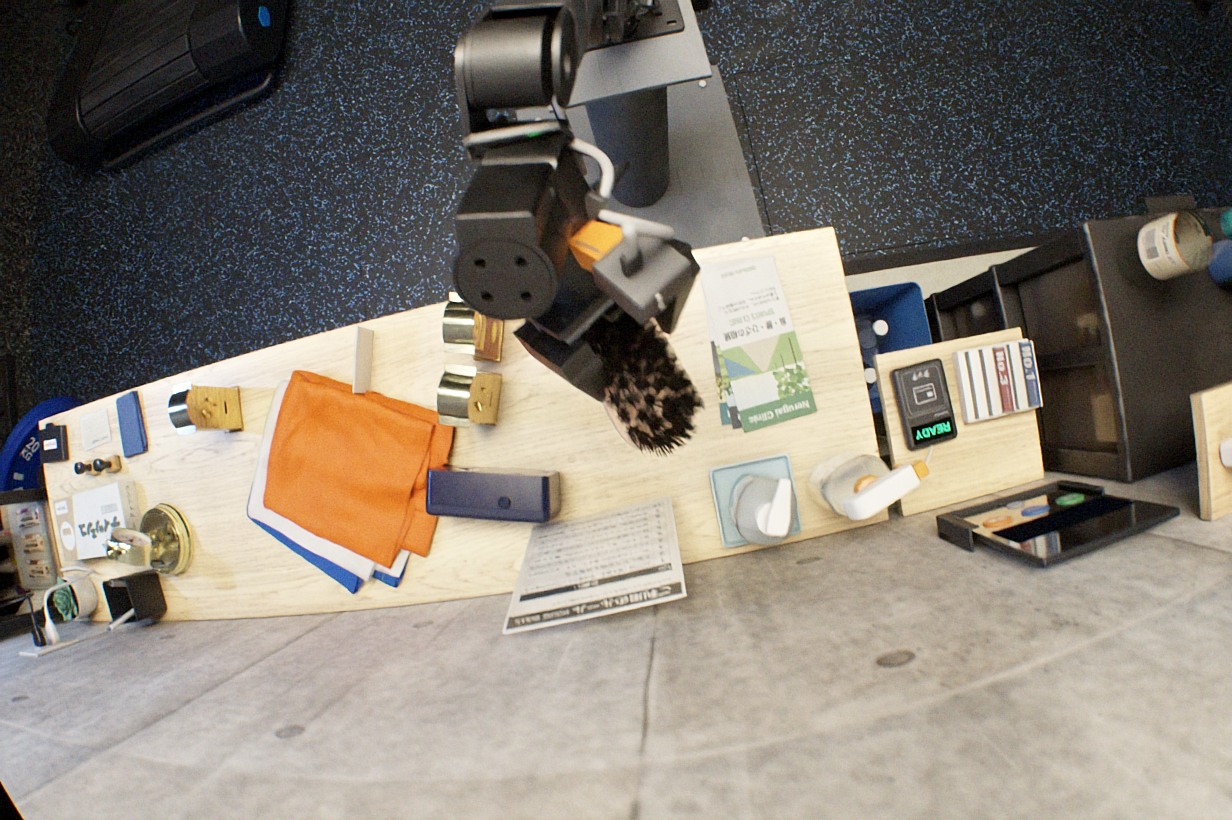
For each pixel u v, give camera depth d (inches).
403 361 36.63
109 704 19.16
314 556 35.61
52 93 65.83
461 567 36.25
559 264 14.98
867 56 65.25
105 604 36.08
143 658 26.73
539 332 19.72
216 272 64.63
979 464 36.39
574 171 17.11
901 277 64.45
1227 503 19.44
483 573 36.24
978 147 64.91
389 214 64.75
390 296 64.47
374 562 35.21
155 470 36.42
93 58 52.50
